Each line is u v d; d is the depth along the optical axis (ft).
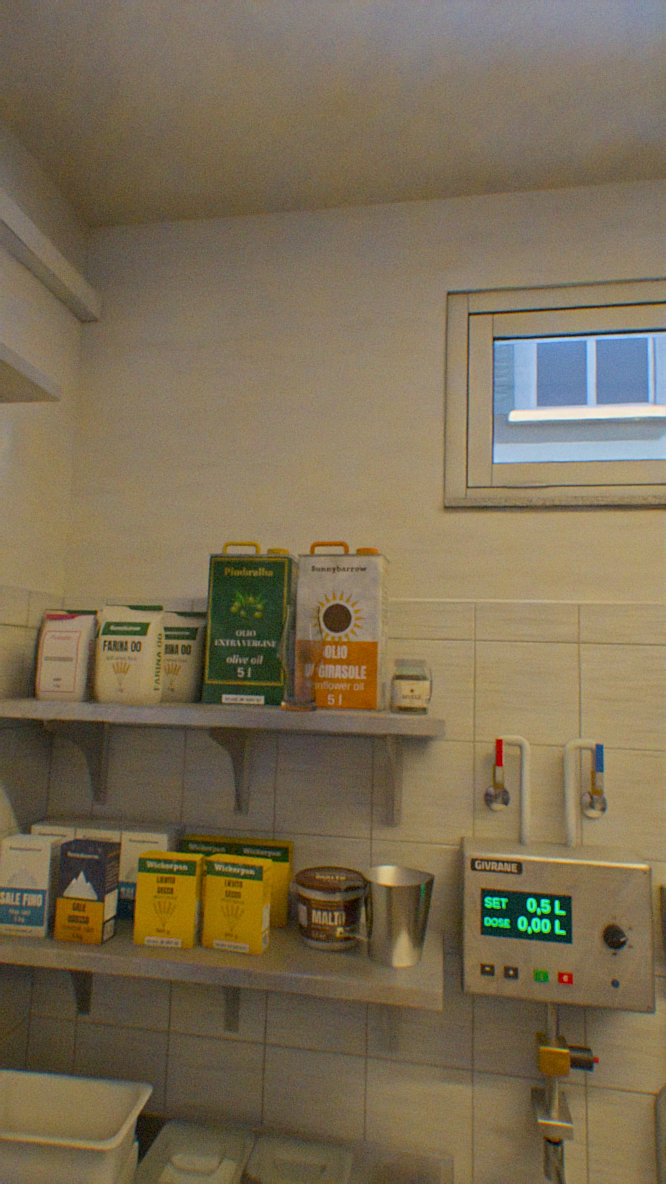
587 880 3.970
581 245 4.869
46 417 4.984
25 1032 4.812
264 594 4.370
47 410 4.996
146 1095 4.149
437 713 4.244
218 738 4.258
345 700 4.198
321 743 4.743
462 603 4.696
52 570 5.076
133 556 5.156
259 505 5.039
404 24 3.753
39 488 4.907
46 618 4.441
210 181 4.985
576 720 4.487
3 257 4.502
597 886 3.958
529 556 4.675
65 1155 3.772
